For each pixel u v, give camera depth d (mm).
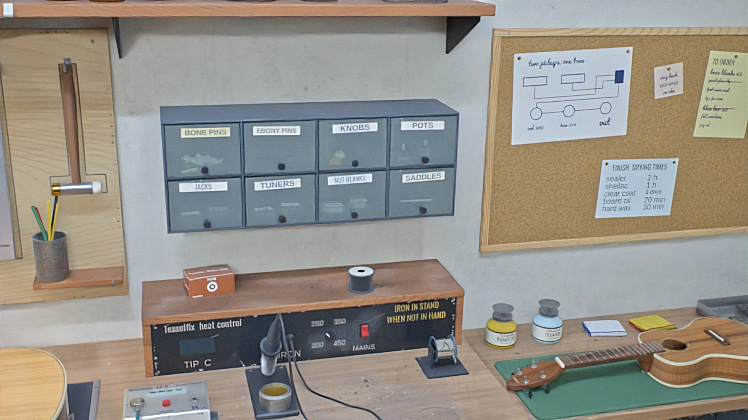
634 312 2187
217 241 1843
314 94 1797
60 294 1774
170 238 1814
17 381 1456
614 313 2176
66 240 1742
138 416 1449
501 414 1591
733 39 2002
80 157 1698
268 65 1753
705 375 1834
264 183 1663
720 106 2050
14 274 1737
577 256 2093
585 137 1981
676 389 1805
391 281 1852
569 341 2020
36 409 1373
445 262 2003
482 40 1855
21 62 1615
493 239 2004
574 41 1899
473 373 1740
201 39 1702
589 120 1970
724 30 1984
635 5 1923
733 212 2159
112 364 1744
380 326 1796
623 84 1964
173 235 1813
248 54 1735
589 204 2042
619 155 2021
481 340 2015
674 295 2208
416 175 1740
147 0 1529
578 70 1923
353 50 1789
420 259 1984
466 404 1623
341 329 1774
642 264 2151
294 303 1730
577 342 2015
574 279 2112
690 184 2098
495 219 1988
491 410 1604
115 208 1748
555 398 1759
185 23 1685
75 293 1782
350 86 1811
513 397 1767
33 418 1348
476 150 1934
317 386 1676
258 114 1663
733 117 2069
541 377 1772
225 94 1749
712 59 2003
